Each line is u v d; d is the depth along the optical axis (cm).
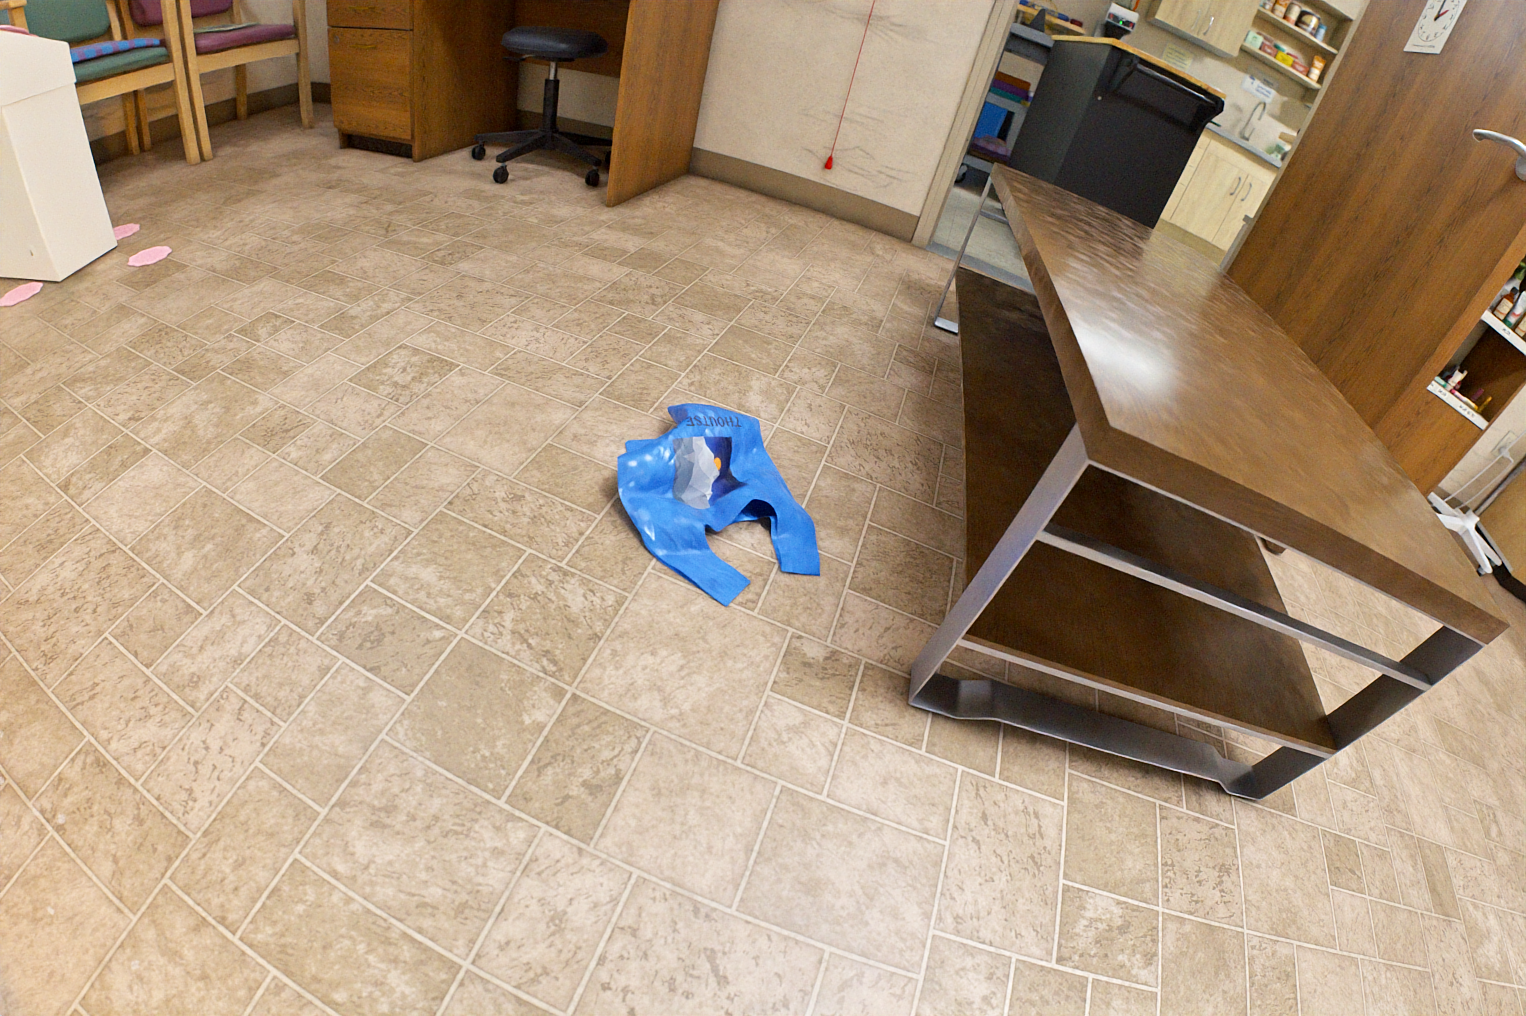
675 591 81.1
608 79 199.3
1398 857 68.8
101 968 34.1
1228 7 285.0
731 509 89.6
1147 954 56.5
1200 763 73.4
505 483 87.9
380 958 44.3
